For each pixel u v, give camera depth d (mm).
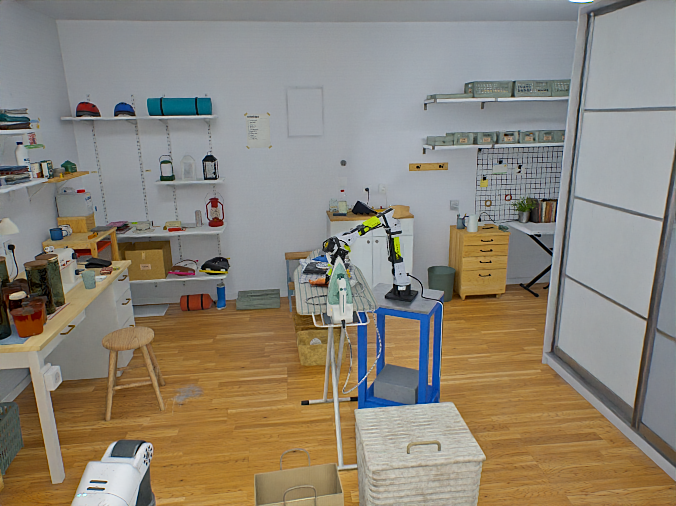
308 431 2814
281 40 4331
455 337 3965
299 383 3321
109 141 4393
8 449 2584
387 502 1711
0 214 3169
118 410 3058
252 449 2672
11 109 3153
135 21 4171
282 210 4721
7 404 2674
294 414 2977
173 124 4413
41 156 3736
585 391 3036
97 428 2886
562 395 3132
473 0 3645
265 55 4348
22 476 2515
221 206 4648
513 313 4422
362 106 4552
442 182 4822
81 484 622
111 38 4185
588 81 2976
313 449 2662
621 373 2802
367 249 4498
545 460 2552
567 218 3245
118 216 4569
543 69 4646
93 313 3314
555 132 4511
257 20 4226
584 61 2991
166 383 3356
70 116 4281
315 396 3163
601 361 2974
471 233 4574
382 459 1697
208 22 4232
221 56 4312
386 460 1692
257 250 4796
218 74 4347
